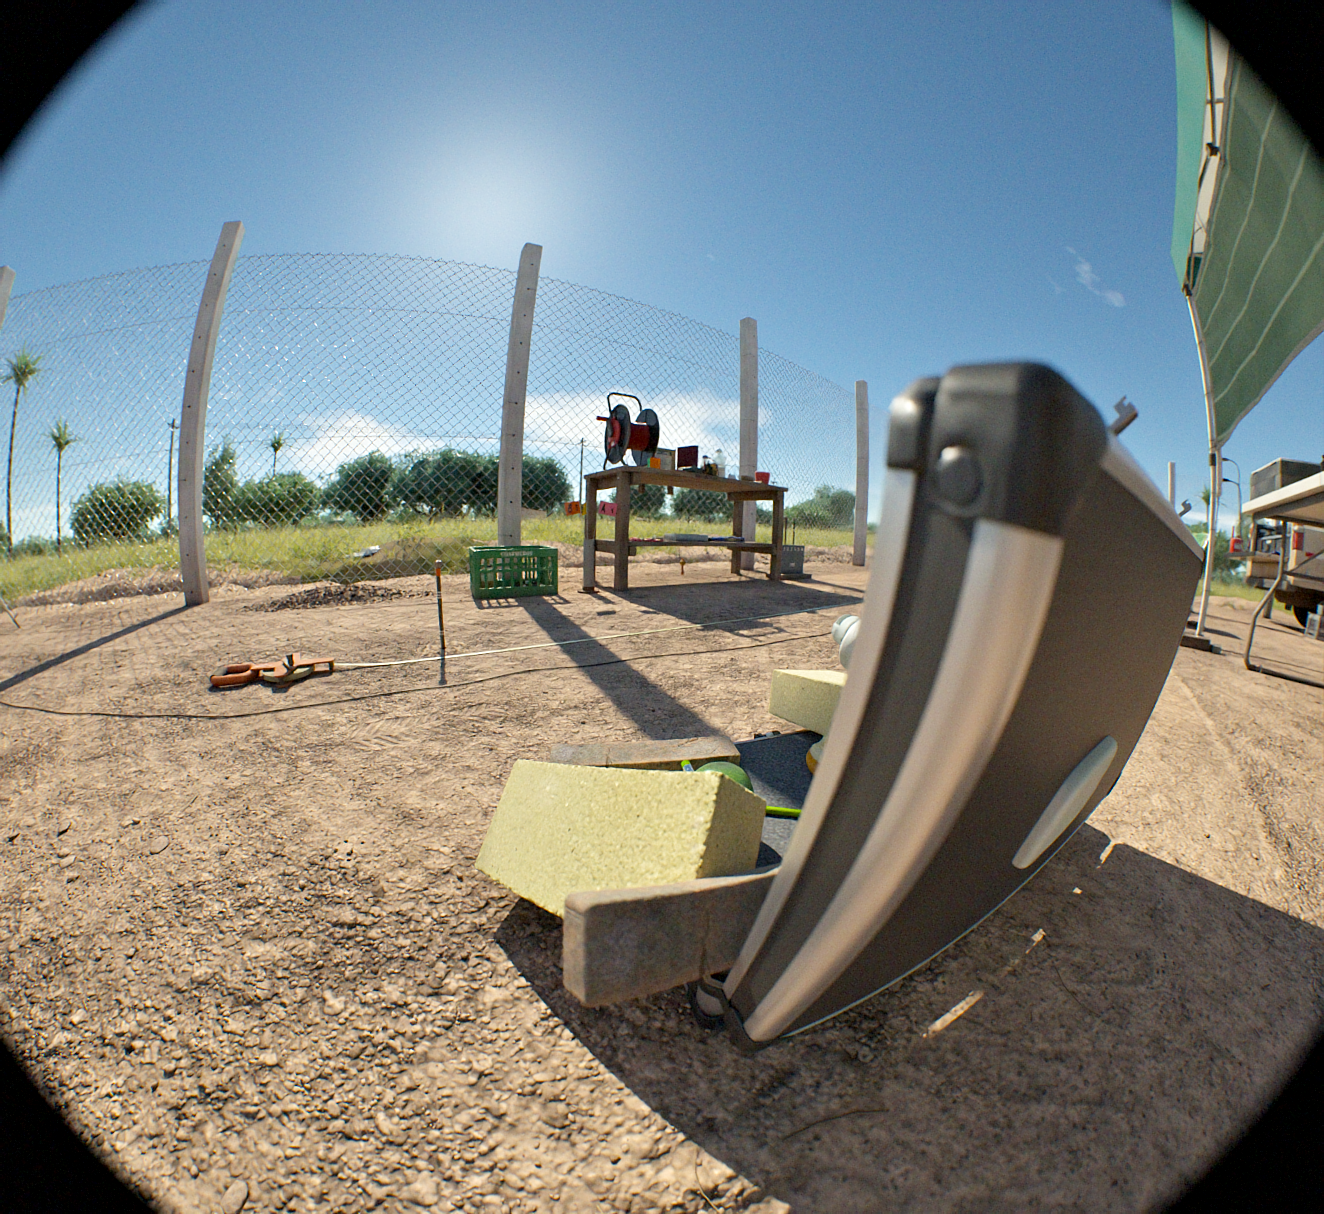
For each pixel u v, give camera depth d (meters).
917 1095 0.111
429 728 0.619
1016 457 0.052
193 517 1.237
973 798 0.078
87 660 0.479
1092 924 0.184
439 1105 0.109
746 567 3.395
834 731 0.106
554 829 0.277
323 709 0.615
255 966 0.148
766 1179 0.079
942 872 0.093
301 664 0.741
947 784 0.070
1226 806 0.203
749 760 0.463
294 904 0.225
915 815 0.076
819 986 0.103
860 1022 0.182
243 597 1.555
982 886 0.131
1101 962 0.142
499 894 0.315
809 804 0.115
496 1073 0.144
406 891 0.291
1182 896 0.144
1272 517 0.481
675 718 0.730
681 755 0.437
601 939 0.131
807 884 0.112
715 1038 0.187
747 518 3.322
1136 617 0.097
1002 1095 0.085
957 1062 0.125
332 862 0.295
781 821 0.348
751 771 0.439
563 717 0.713
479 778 0.503
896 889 0.082
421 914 0.269
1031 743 0.081
